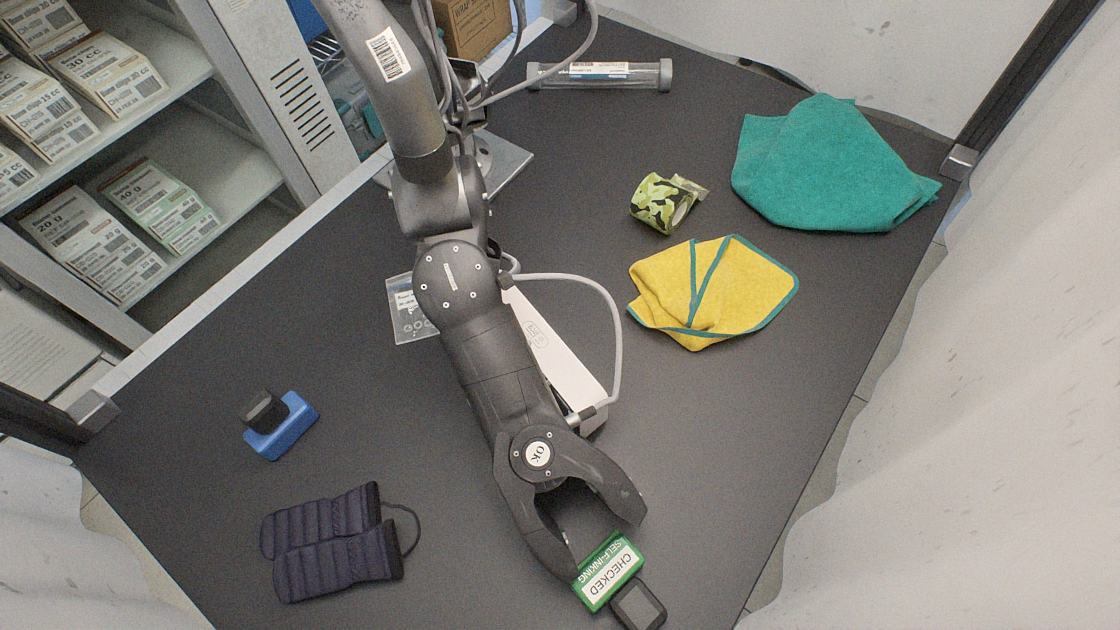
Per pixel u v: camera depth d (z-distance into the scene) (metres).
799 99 0.780
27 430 0.516
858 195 0.637
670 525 0.501
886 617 0.241
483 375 0.439
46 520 0.479
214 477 0.547
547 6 2.490
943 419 0.360
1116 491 0.171
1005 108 0.628
